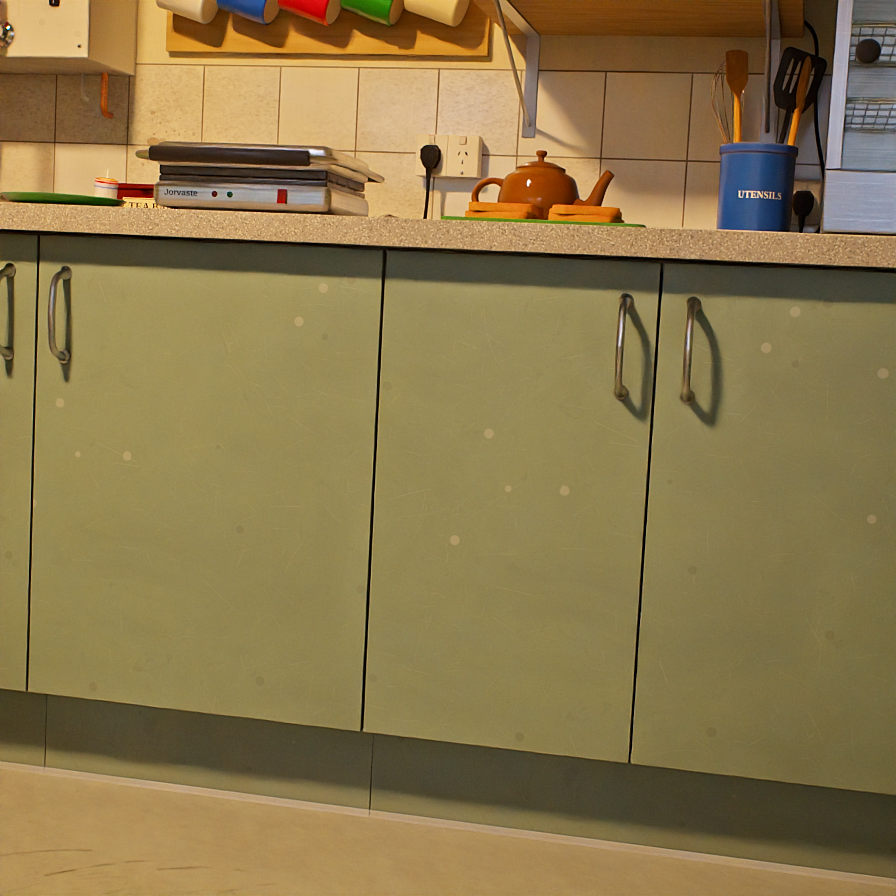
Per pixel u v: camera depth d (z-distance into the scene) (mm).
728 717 2100
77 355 2284
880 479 2027
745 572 2078
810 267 2046
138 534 2284
